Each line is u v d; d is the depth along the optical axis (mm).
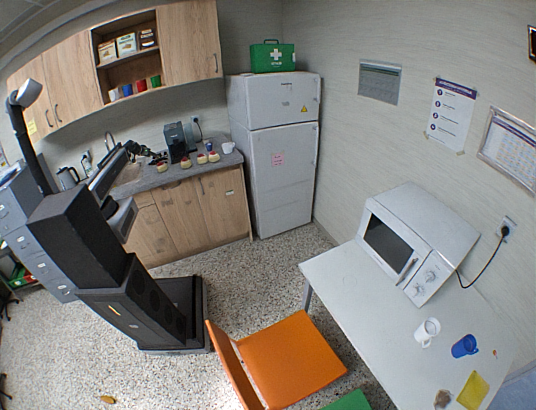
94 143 1394
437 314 636
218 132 1880
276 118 1367
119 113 1376
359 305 741
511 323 434
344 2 827
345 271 876
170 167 1419
